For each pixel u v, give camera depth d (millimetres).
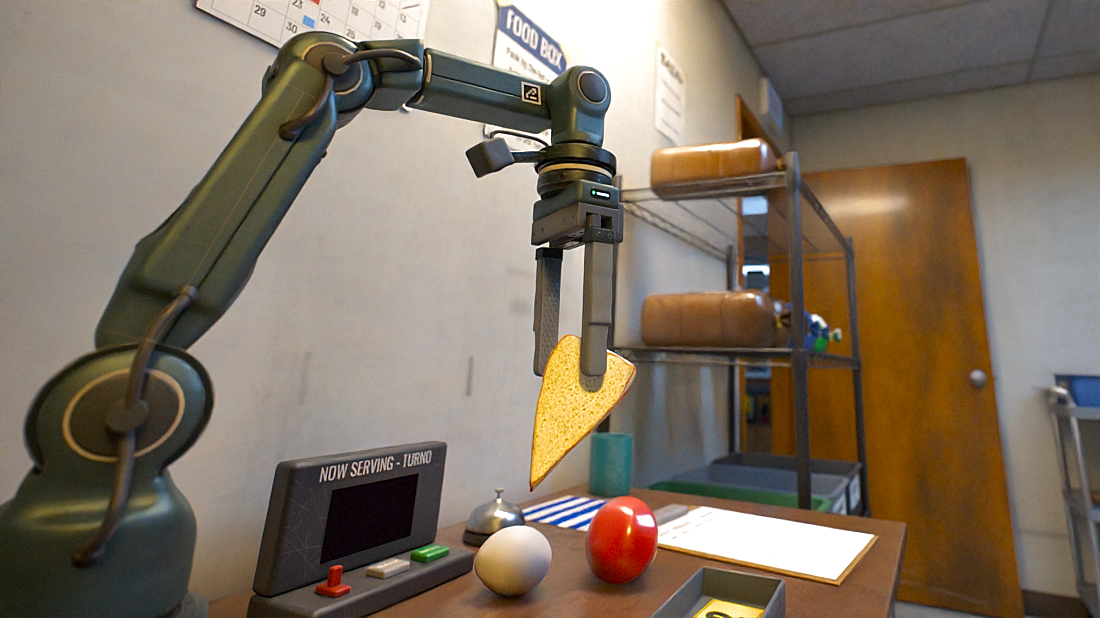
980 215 2875
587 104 492
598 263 429
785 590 626
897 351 2760
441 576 613
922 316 2759
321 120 376
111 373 287
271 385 632
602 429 1197
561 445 398
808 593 620
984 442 2531
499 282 984
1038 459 2523
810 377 2881
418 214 839
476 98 470
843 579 656
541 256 494
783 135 3238
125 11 544
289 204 356
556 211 468
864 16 2436
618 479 1044
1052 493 2473
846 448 2734
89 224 507
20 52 477
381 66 413
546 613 553
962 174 2860
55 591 257
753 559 709
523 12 1117
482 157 425
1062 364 2577
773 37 2611
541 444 397
